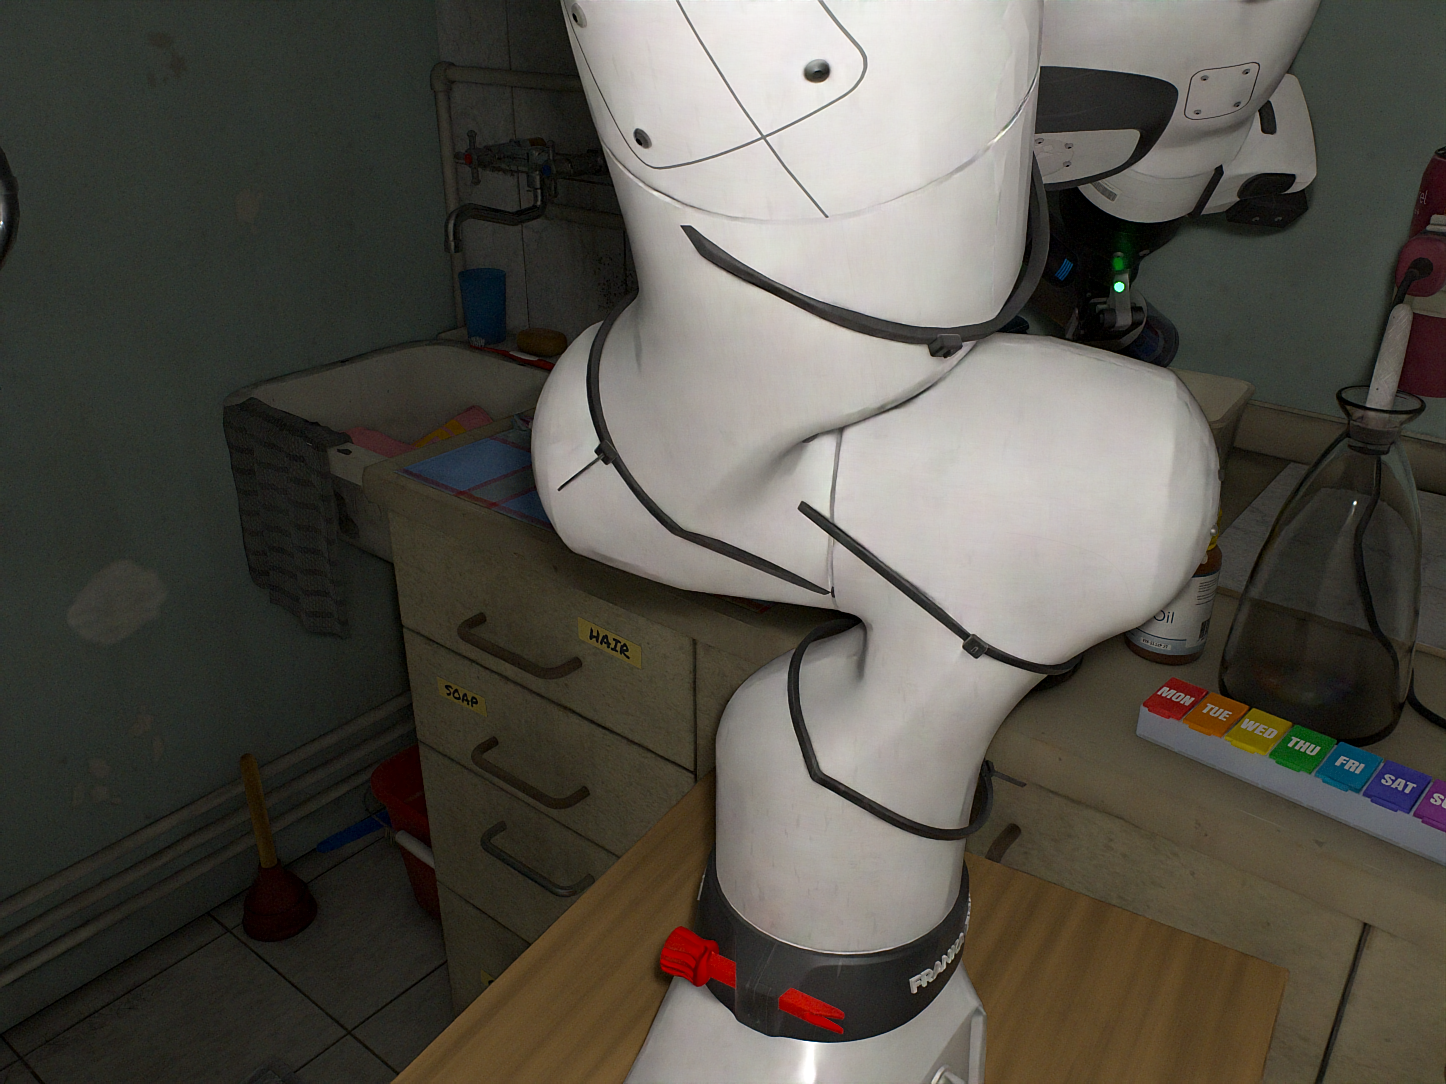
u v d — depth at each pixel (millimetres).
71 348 1468
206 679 1743
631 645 1017
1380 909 652
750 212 268
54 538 1516
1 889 1591
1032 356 413
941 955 513
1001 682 435
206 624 1718
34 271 1411
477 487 1113
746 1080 500
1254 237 1142
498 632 1139
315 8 1588
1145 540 395
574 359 444
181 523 1645
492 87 1706
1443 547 991
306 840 1972
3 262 1304
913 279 291
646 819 1090
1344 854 663
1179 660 833
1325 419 1151
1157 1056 623
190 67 1485
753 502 402
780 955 499
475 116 1748
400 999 1703
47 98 1371
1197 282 1190
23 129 1361
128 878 1701
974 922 709
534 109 1669
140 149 1466
